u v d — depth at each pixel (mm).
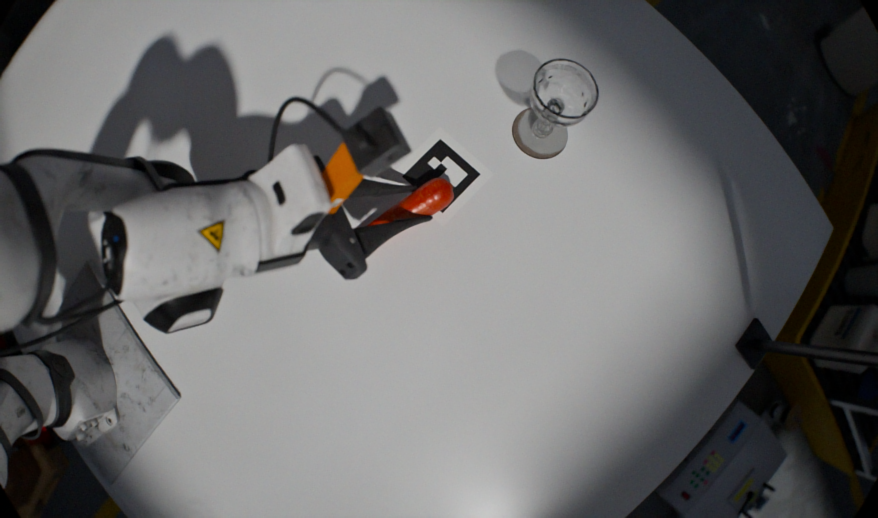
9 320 168
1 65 1282
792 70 1332
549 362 560
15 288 165
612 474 544
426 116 589
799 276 561
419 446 553
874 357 277
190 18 615
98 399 506
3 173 167
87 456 556
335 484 550
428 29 601
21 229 171
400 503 546
